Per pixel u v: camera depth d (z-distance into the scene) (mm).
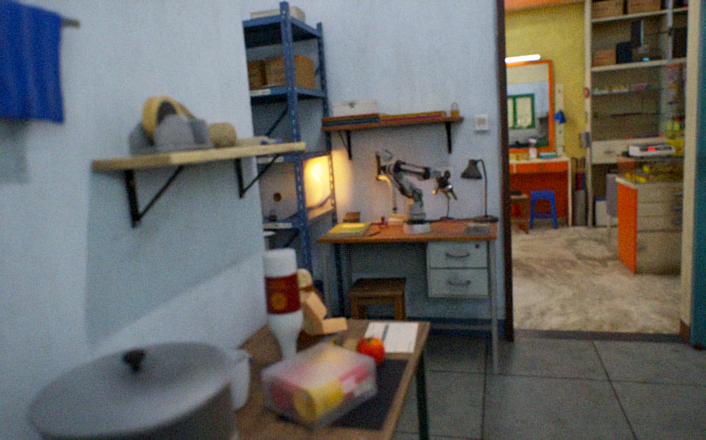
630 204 4169
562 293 3811
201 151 923
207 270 1241
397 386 1053
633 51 5906
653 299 3531
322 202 3263
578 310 3440
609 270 4295
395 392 1028
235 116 1395
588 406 2268
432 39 2919
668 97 5596
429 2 2889
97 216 903
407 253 3145
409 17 2935
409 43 2960
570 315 3362
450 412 2313
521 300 3731
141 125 916
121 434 588
